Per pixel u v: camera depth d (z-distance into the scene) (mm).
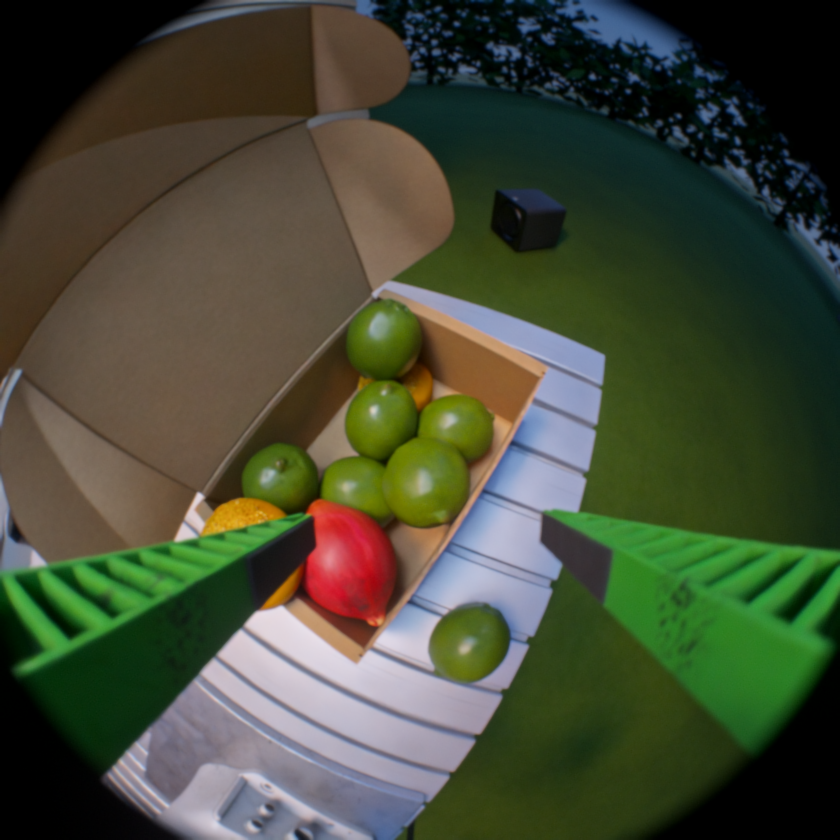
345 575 159
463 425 236
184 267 117
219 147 90
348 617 185
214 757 135
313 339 224
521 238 1462
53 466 73
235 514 152
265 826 72
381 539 184
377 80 104
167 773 100
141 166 61
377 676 209
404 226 211
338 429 303
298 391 235
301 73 82
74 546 78
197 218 108
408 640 224
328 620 158
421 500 185
